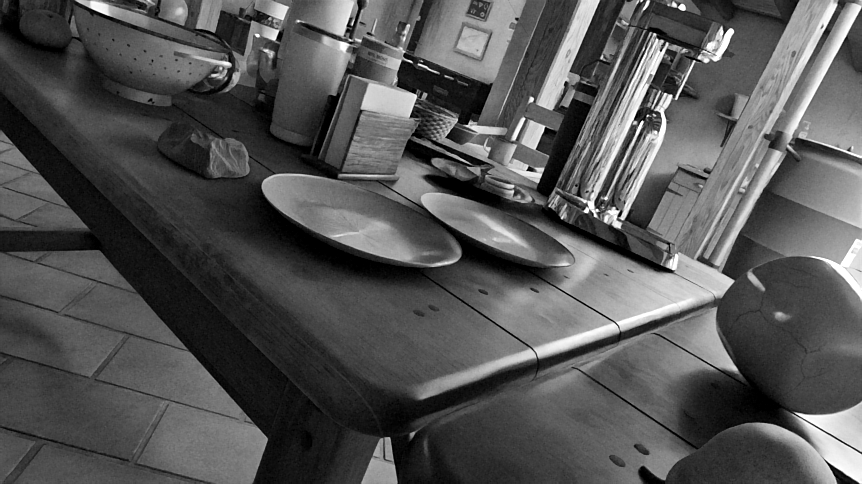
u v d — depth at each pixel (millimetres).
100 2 830
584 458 345
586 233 1058
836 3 3098
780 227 3297
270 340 404
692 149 6206
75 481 1151
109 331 1623
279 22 1643
